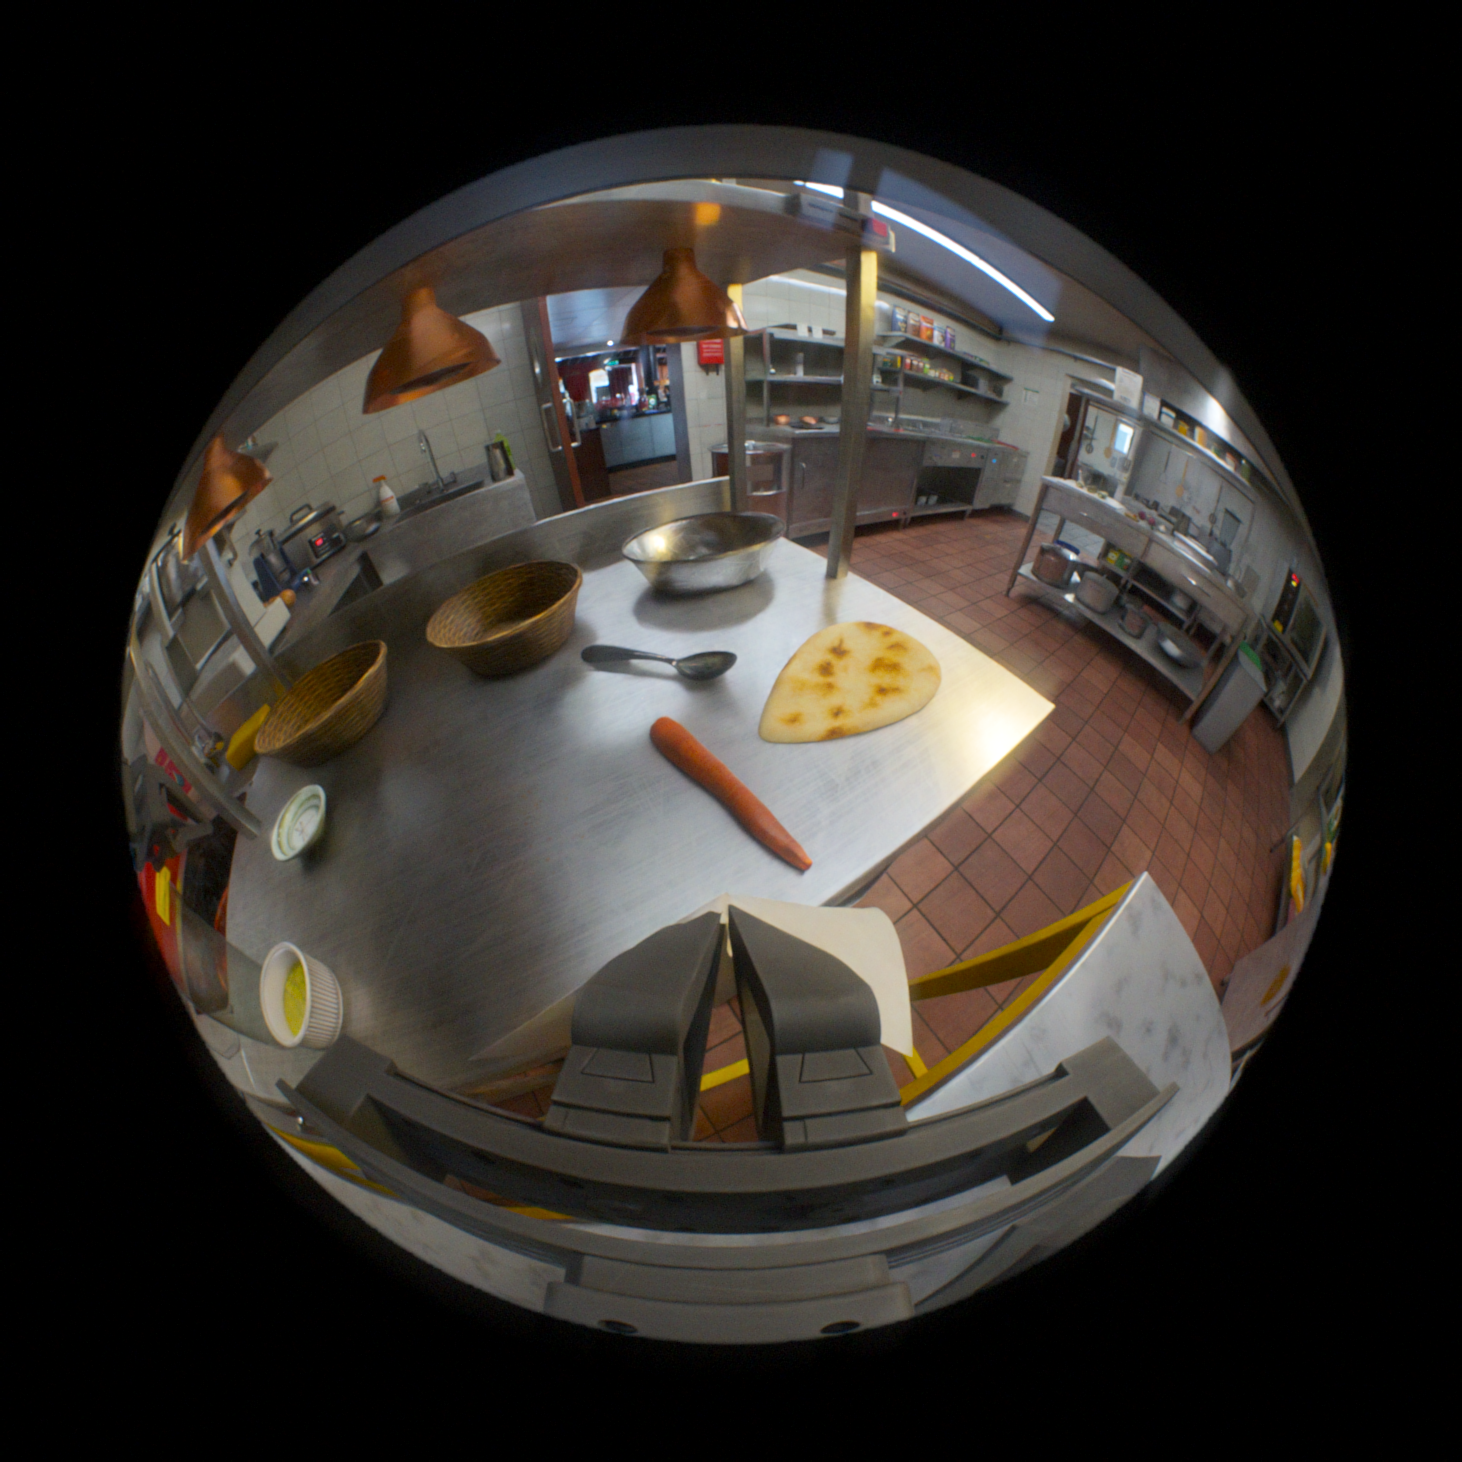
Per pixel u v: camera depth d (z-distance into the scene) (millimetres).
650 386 5313
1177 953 143
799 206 128
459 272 131
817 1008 56
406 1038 161
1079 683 1687
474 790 302
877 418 2814
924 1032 795
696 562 441
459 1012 181
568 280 253
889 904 1050
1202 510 1652
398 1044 157
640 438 5226
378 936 208
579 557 613
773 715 340
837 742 324
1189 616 2102
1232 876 802
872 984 142
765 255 245
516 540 533
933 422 3096
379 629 480
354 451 1211
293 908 206
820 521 2589
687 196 107
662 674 394
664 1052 52
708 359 1902
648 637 441
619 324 3311
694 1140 647
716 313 262
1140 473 2136
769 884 245
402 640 498
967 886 1061
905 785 292
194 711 221
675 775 308
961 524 3382
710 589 497
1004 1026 165
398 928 215
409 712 377
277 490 977
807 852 259
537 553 567
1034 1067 130
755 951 83
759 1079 71
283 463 904
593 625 468
